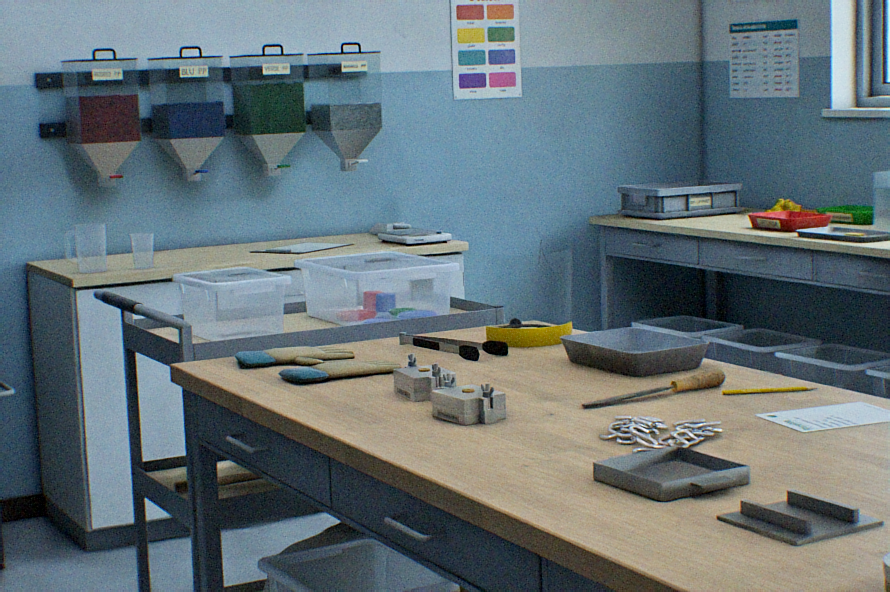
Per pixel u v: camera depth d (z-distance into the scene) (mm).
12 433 5521
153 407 5125
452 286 5597
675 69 6679
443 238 5566
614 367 3064
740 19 6494
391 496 2507
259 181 5855
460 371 3144
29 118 5438
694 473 2272
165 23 5629
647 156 6657
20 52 5402
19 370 5510
